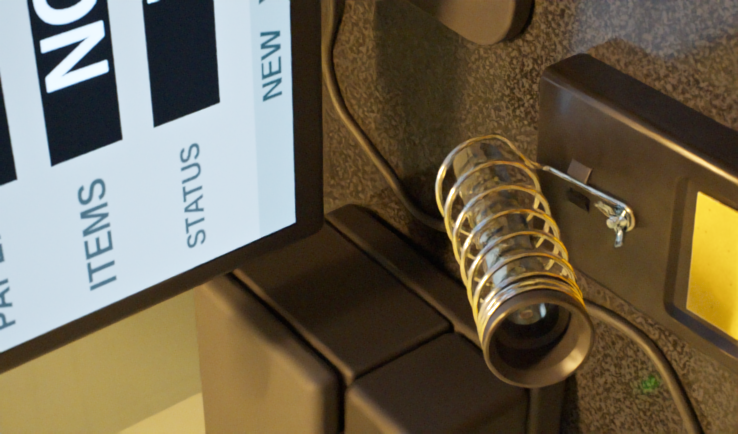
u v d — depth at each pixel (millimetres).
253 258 758
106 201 675
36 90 621
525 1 693
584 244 691
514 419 765
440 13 736
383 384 763
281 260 843
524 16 699
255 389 818
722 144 614
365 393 759
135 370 959
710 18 611
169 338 964
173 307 952
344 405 787
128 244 696
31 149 634
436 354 782
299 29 699
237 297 817
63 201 659
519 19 698
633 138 636
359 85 849
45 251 667
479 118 767
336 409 782
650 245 654
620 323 727
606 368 759
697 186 622
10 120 620
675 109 638
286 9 686
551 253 603
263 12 678
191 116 682
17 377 897
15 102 617
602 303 741
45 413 927
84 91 636
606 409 772
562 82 662
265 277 831
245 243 746
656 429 744
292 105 720
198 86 675
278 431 814
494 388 762
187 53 661
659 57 643
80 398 940
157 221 701
